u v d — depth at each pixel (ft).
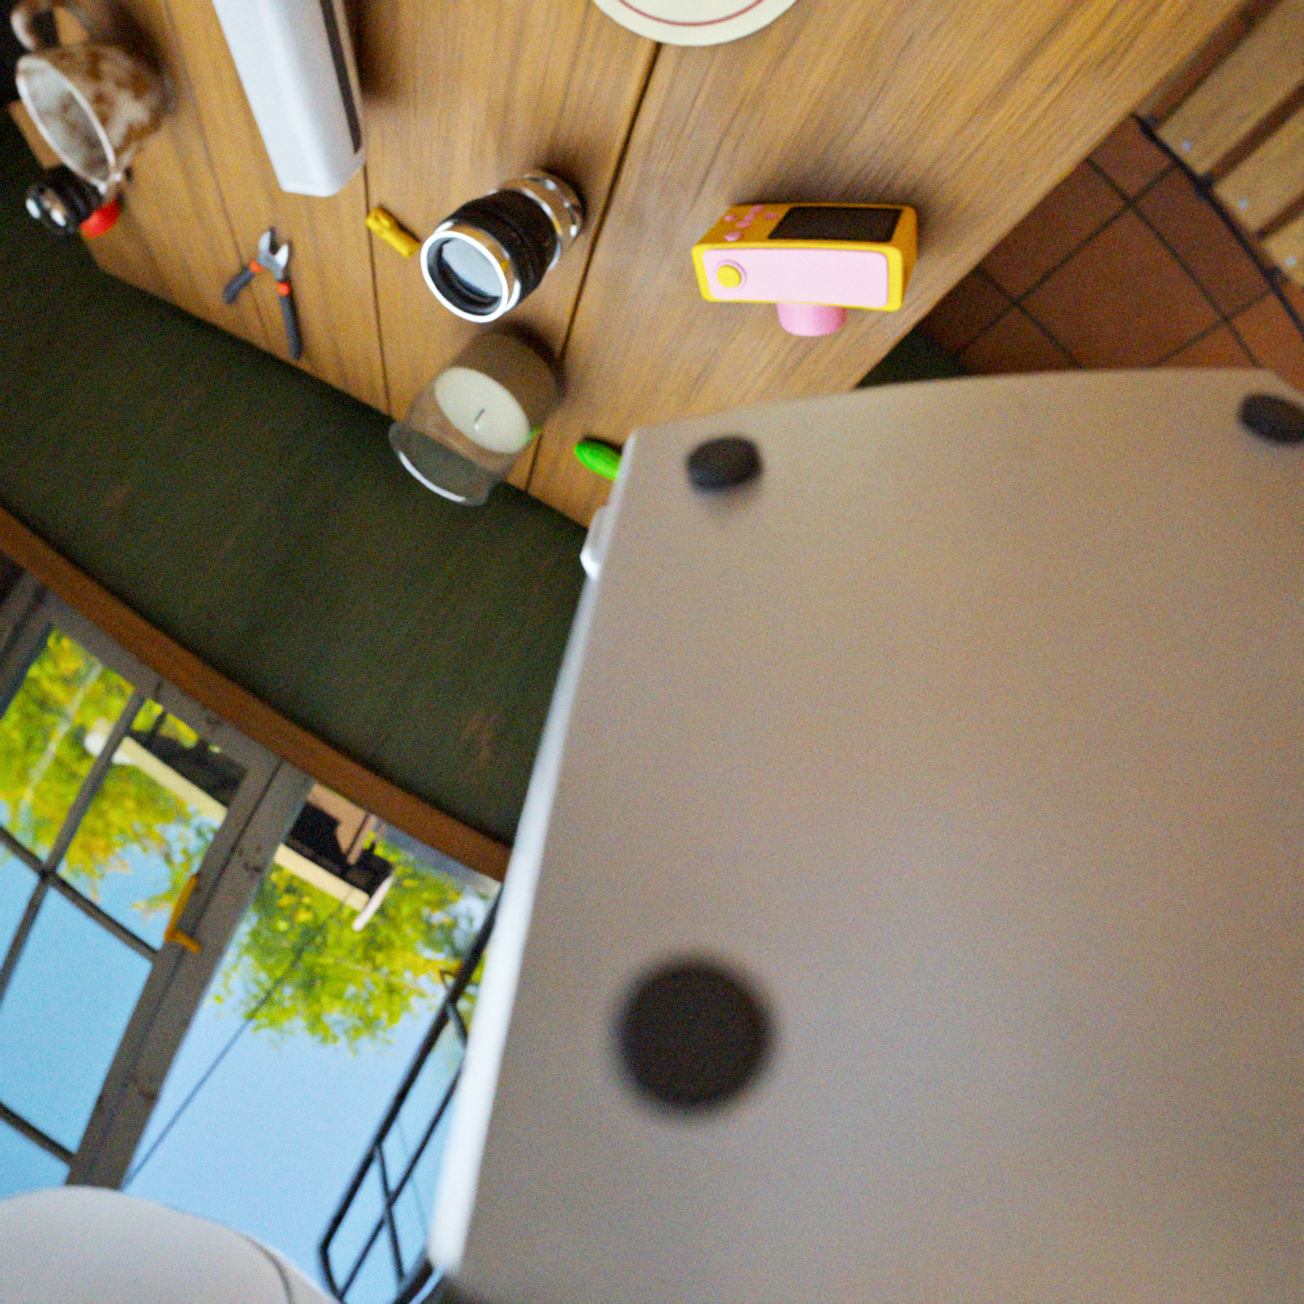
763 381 0.914
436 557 1.705
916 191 0.518
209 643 1.449
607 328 0.955
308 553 1.591
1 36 0.465
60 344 1.427
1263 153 0.591
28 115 0.753
